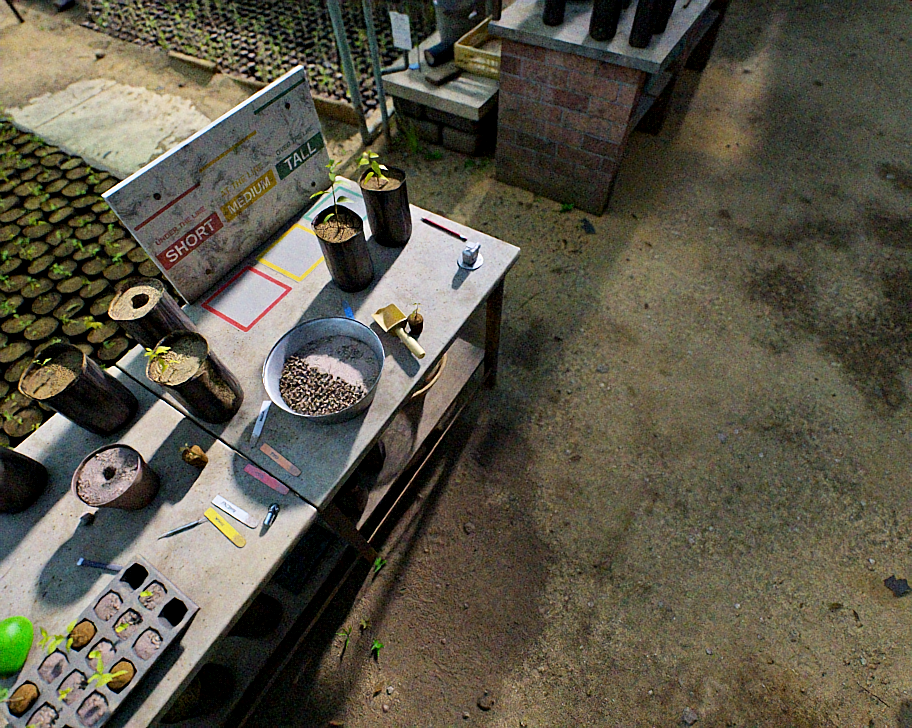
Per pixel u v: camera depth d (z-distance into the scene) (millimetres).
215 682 1214
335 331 1158
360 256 1226
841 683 1412
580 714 1402
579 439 1866
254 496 1014
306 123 1369
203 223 1234
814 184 2602
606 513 1711
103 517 1005
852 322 2101
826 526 1650
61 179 2612
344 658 1506
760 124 2917
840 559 1591
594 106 2116
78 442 1103
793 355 2024
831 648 1461
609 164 2282
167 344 1006
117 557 960
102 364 1918
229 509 1000
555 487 1768
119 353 1927
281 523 981
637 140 2888
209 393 1016
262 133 1261
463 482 1795
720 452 1811
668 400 1938
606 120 2133
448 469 1825
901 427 1831
